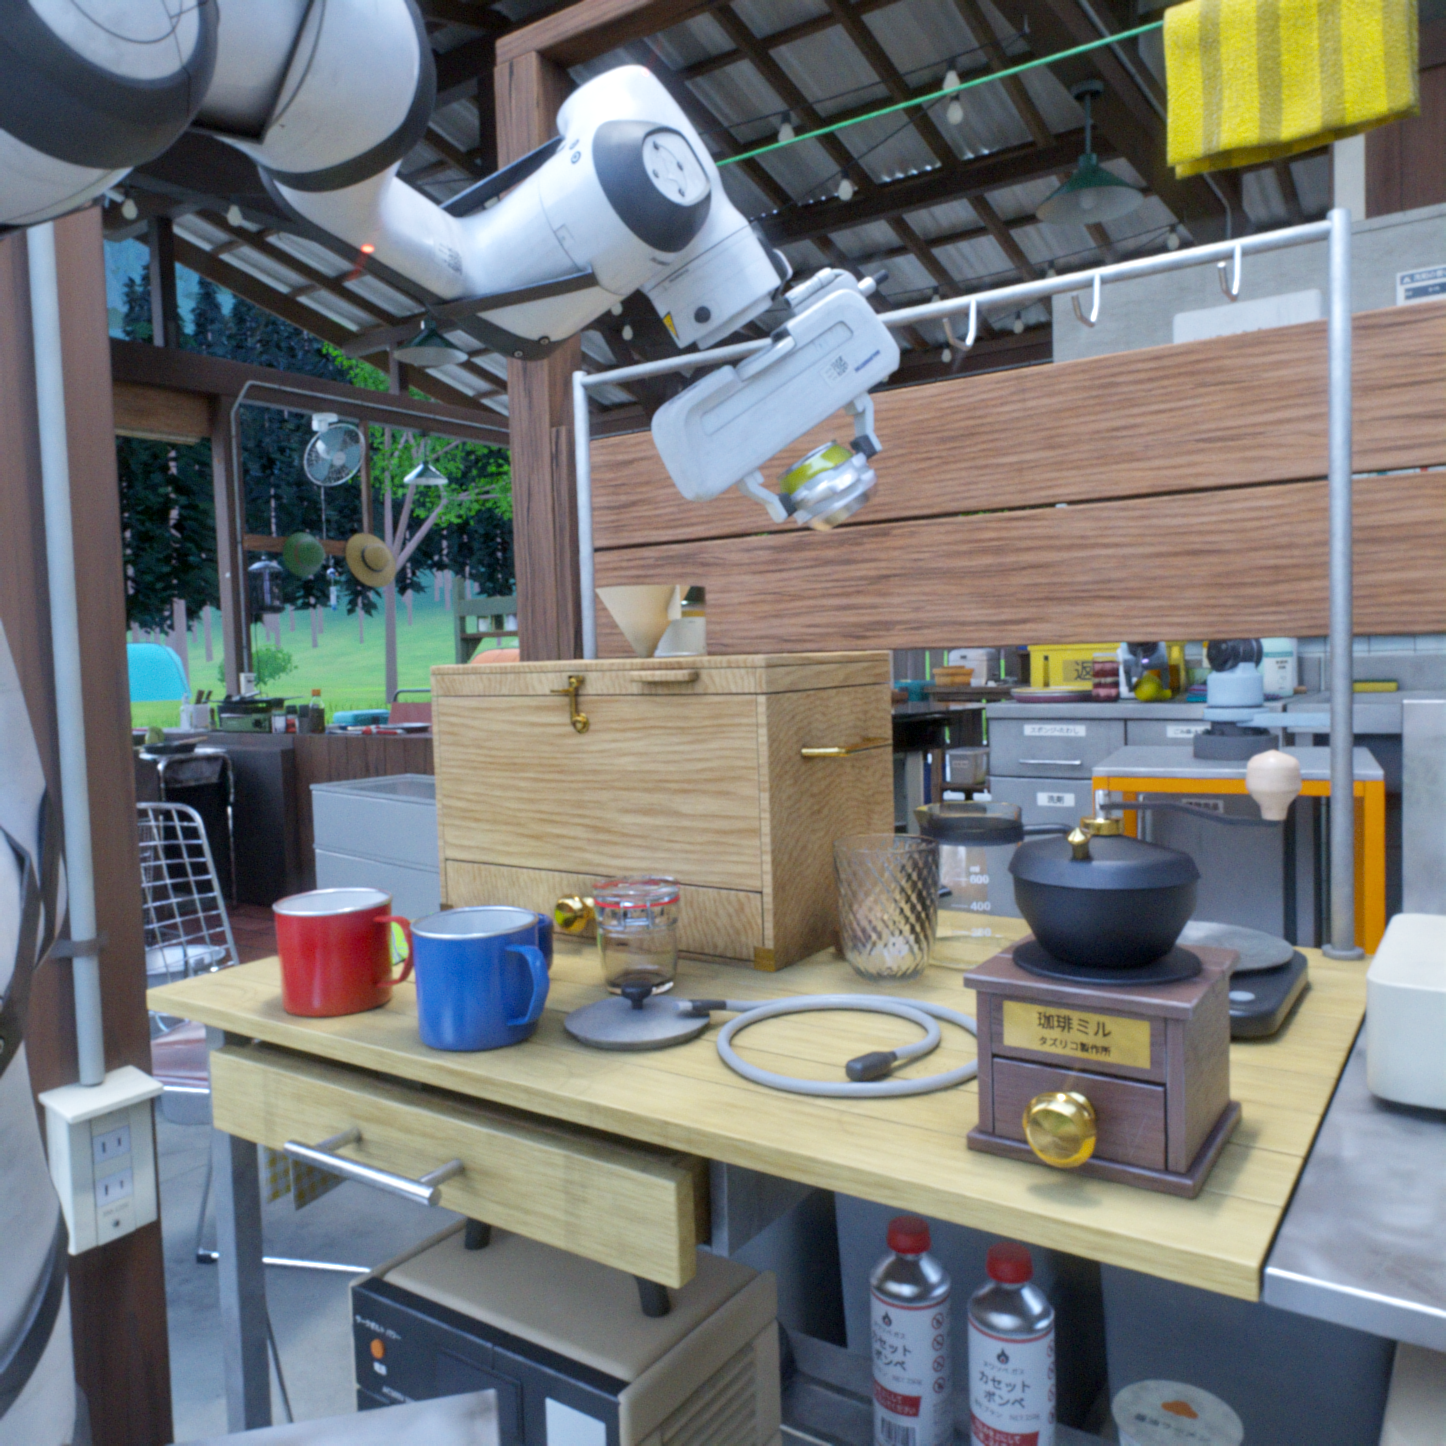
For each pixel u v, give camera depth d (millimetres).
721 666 936
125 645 1007
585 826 1028
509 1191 721
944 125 5596
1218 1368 1248
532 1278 970
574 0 4784
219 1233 952
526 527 1498
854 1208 1486
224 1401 1611
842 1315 1685
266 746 4943
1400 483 970
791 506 894
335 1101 813
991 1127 589
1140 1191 541
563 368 1488
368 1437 640
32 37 379
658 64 5239
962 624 1194
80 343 973
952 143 5709
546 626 1489
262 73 525
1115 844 578
